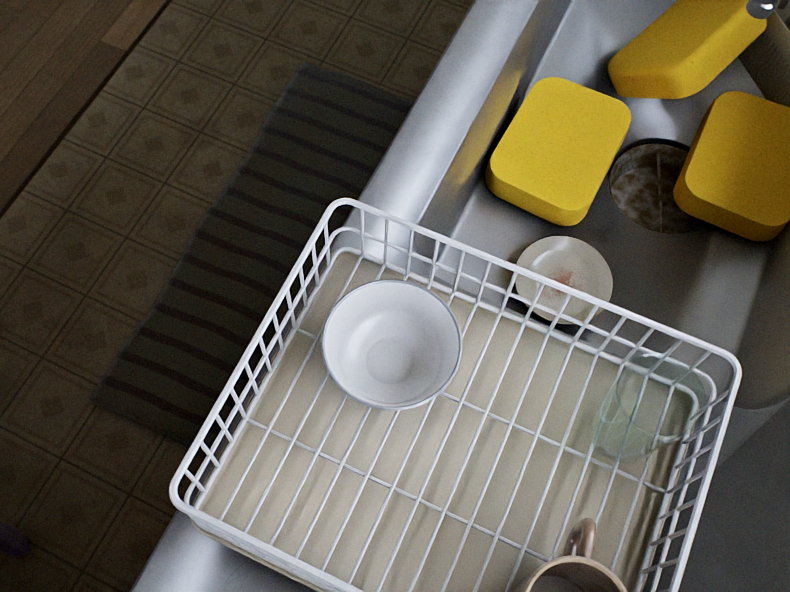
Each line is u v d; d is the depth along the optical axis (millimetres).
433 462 706
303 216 1745
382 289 717
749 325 970
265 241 1720
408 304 727
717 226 1031
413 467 724
